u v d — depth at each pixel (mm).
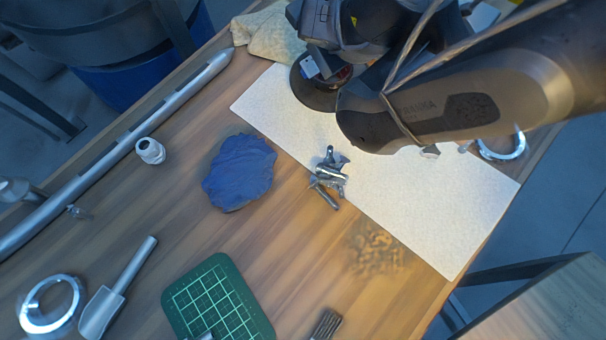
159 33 1315
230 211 599
